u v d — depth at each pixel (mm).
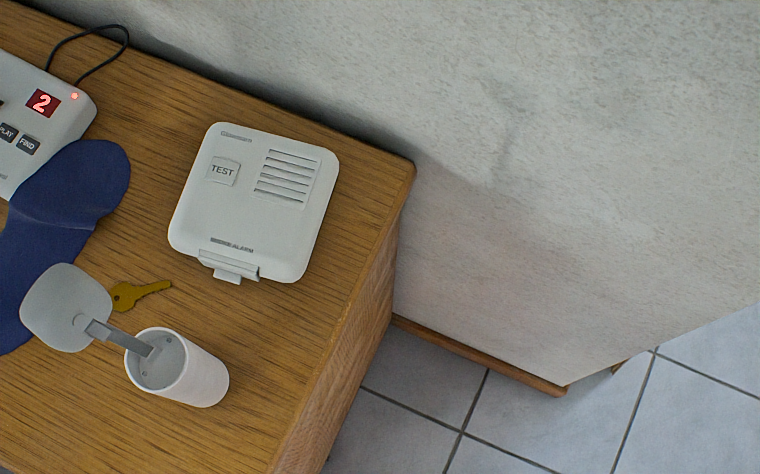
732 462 1405
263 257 599
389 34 512
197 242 604
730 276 622
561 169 585
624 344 949
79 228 627
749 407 1436
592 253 716
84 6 694
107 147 661
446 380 1455
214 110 674
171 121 671
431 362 1465
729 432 1422
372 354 1327
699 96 420
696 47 383
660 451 1413
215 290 625
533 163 597
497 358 1393
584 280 796
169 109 674
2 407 595
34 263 629
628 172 541
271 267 599
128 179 653
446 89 549
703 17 360
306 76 632
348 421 1432
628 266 705
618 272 731
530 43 449
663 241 620
